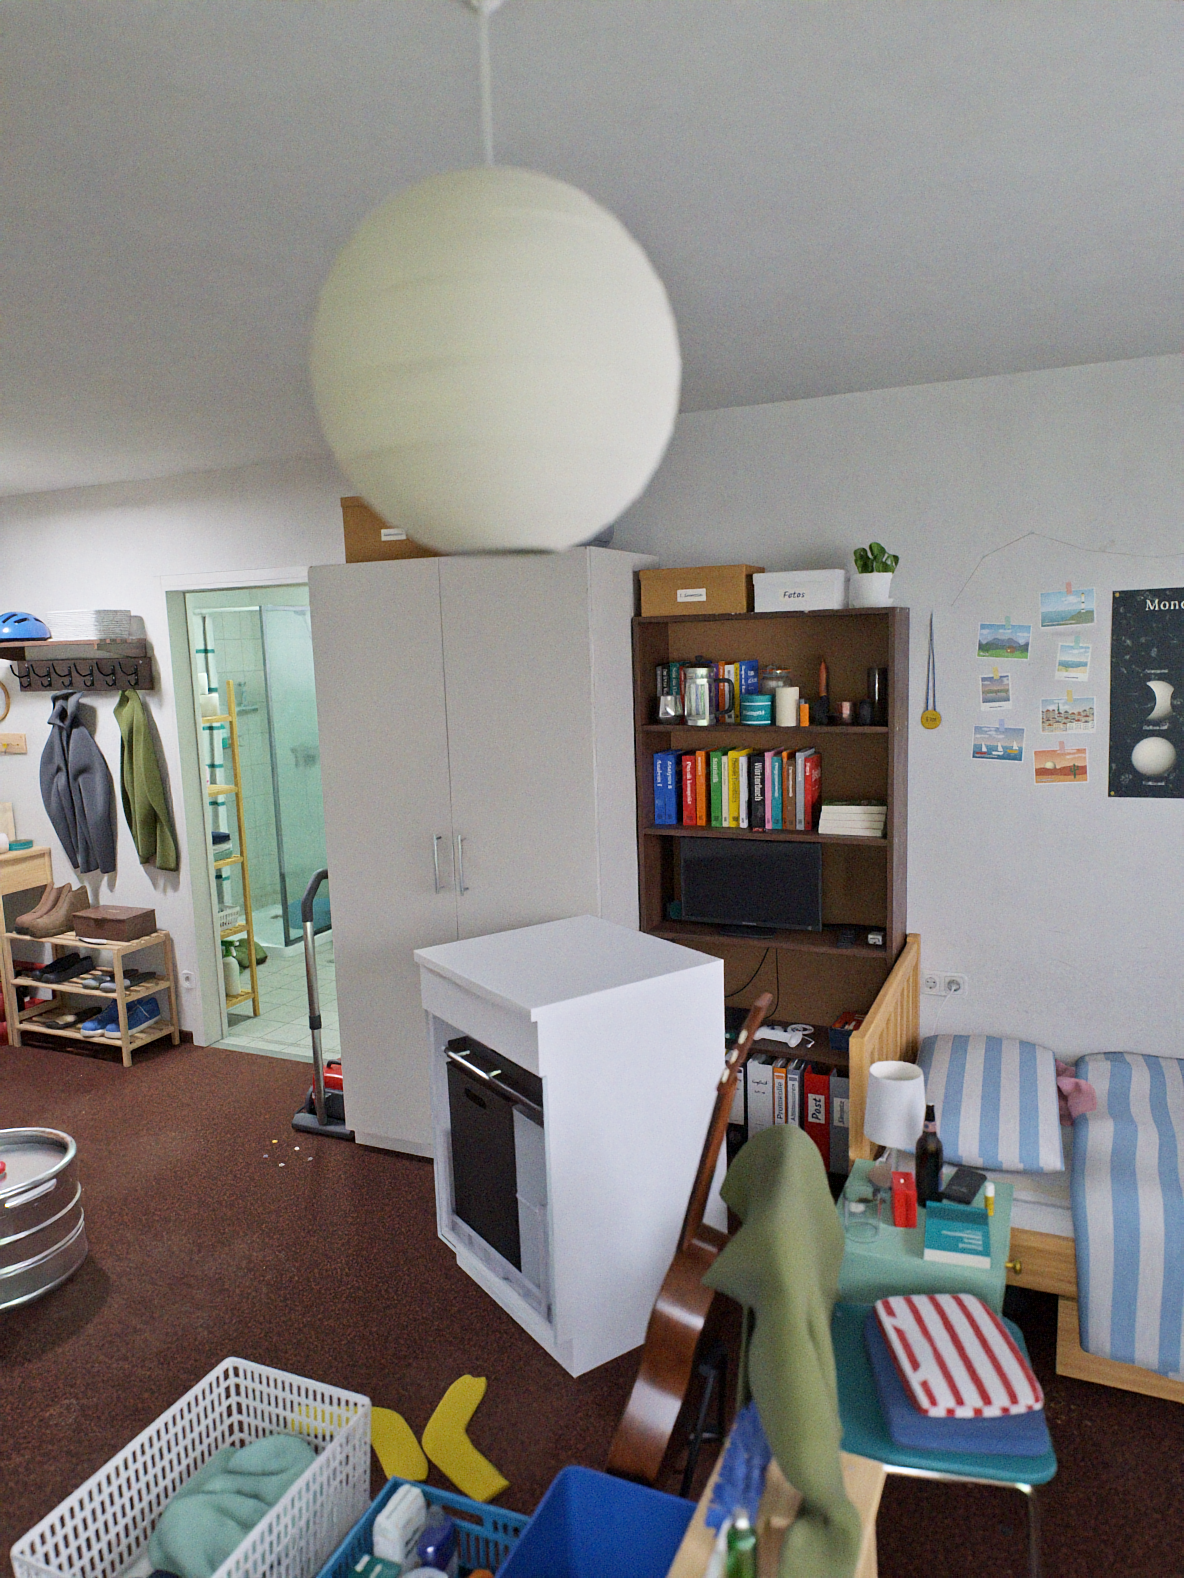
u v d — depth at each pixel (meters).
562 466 1.069
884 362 2.912
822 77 1.398
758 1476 1.529
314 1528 2.032
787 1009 3.628
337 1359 2.660
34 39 1.253
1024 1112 2.658
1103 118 1.538
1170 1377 2.312
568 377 1.024
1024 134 1.580
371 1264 3.062
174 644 4.551
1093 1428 2.351
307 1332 2.768
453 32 1.266
